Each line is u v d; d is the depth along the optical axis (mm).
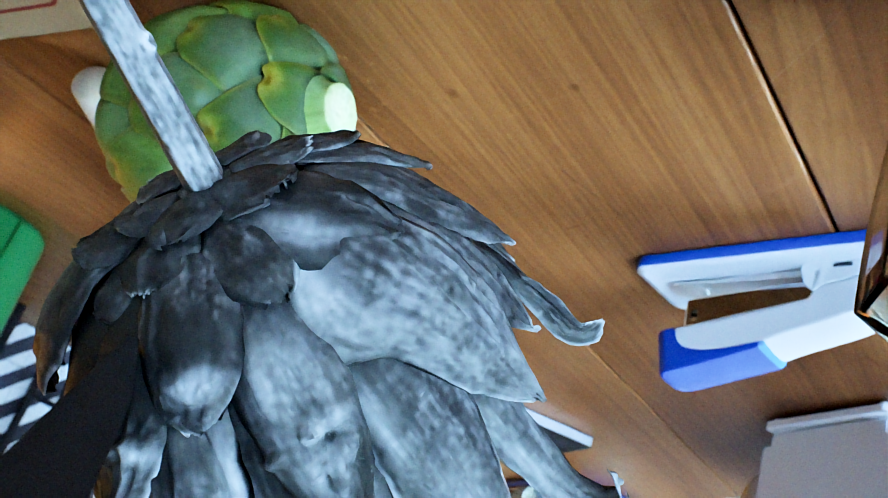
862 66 299
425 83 382
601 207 430
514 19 329
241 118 315
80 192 620
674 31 310
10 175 632
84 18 340
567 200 434
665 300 499
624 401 671
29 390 4673
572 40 330
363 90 401
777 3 286
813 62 304
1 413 4598
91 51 442
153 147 322
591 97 357
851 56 296
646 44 320
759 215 396
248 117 315
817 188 370
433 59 366
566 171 411
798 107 326
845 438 549
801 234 400
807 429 582
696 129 355
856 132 329
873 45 289
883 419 529
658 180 395
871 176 349
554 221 456
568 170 410
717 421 650
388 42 364
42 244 3263
